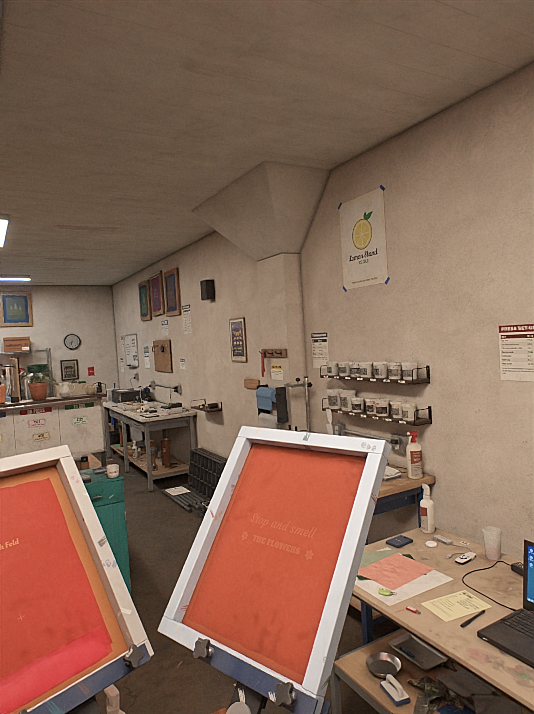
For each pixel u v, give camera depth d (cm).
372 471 124.7
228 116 270.5
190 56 212.0
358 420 362.5
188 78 229.4
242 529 142.6
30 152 304.3
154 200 419.9
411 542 248.7
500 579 208.8
